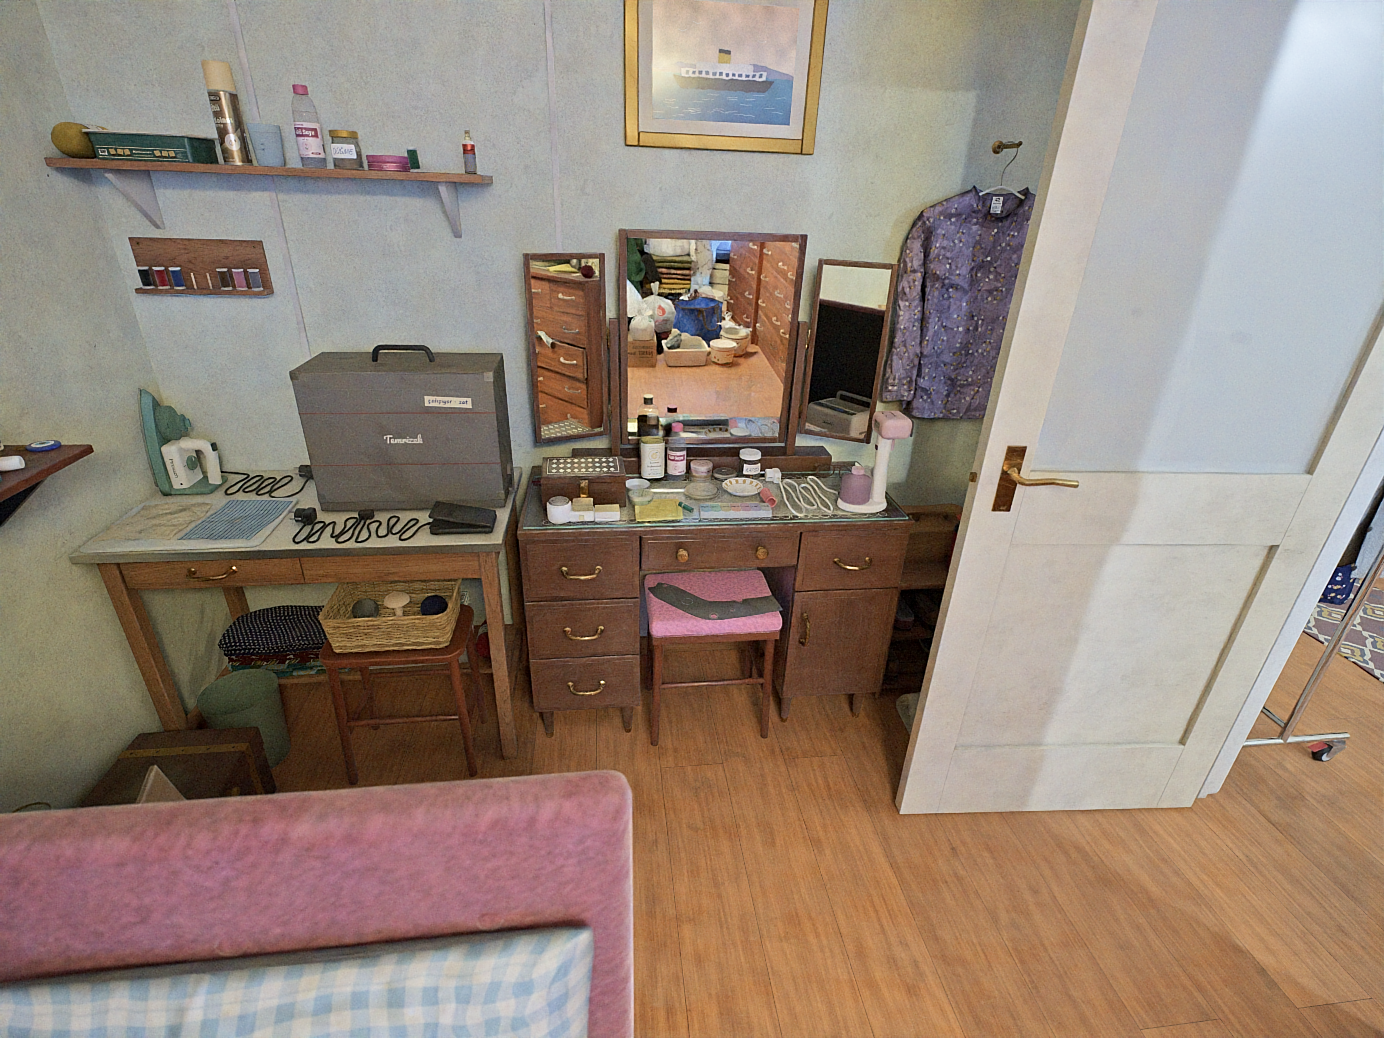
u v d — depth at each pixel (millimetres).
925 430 2274
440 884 646
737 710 2269
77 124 1519
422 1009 615
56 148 1569
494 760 2036
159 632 1886
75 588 1592
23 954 617
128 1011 593
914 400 2136
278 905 631
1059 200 1215
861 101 1818
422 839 618
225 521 1710
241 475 1998
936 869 1759
